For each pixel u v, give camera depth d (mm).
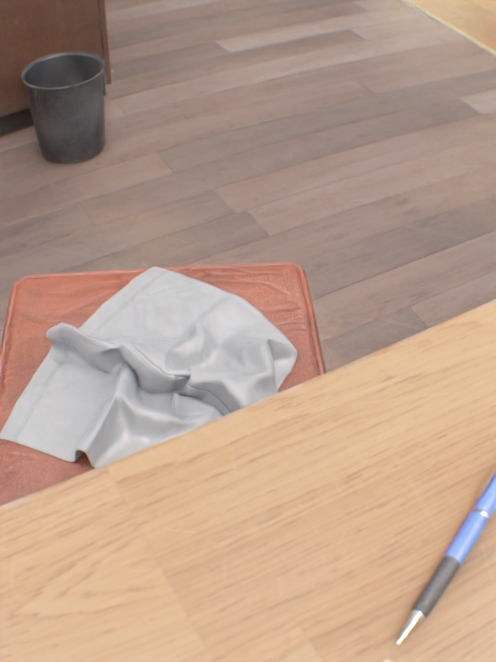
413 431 416
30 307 861
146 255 1928
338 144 2296
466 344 462
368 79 2605
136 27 2912
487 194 2134
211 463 402
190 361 785
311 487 392
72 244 1959
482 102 2521
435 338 465
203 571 358
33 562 359
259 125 2367
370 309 1801
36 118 2121
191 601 347
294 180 2159
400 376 444
